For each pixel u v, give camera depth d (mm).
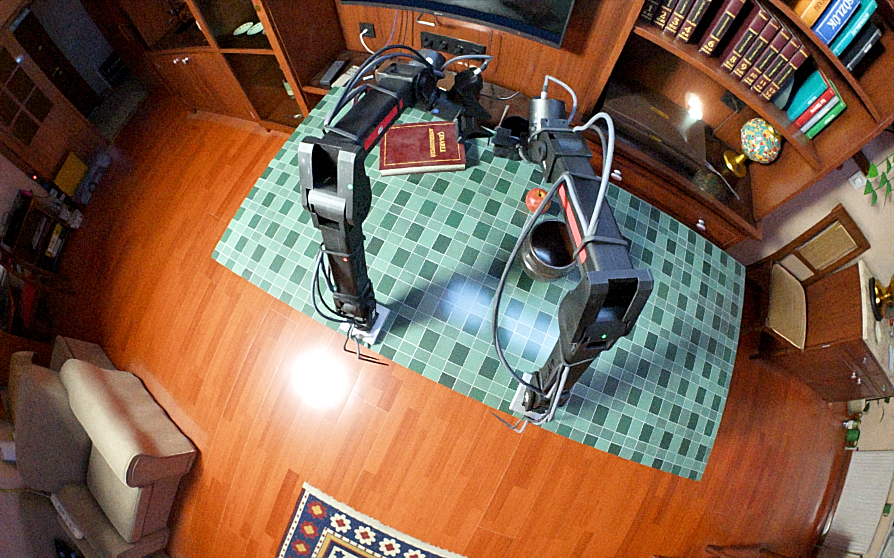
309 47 1103
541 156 446
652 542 1196
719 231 937
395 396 1388
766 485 1234
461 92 529
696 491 1262
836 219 759
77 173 1421
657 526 1221
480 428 1361
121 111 1942
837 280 917
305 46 1078
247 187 1643
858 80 242
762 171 805
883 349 613
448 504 1269
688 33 515
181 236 1560
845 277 856
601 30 811
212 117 1812
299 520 1202
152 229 1572
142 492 839
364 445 1327
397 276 787
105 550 572
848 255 779
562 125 462
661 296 792
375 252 801
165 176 1680
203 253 1534
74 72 1337
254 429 1316
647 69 858
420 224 823
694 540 1179
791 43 322
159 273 1497
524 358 745
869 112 238
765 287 1147
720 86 732
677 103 910
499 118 1177
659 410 714
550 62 1042
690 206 929
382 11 1055
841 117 366
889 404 859
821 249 880
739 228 858
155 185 1662
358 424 1350
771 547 1085
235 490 1224
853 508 770
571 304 376
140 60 1407
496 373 735
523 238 388
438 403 1385
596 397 723
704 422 703
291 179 854
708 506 1232
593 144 934
